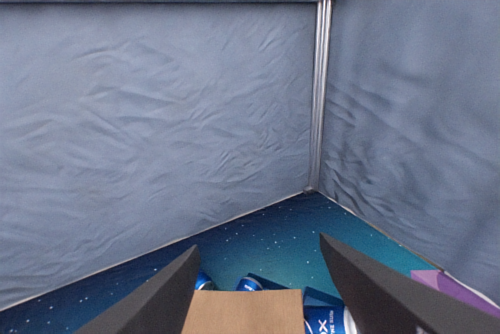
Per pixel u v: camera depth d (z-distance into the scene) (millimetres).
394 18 391
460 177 368
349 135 572
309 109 645
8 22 318
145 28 389
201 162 560
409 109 415
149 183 525
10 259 455
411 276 439
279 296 299
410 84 399
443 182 393
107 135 435
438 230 430
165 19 399
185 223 619
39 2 322
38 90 364
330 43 543
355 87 512
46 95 371
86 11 349
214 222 671
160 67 426
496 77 294
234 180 638
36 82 359
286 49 529
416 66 382
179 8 401
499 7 274
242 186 662
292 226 626
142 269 547
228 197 653
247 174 649
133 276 530
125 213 524
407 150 442
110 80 403
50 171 421
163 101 454
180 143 511
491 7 280
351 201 647
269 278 477
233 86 514
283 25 500
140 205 533
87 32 360
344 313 243
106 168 462
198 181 582
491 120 312
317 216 653
